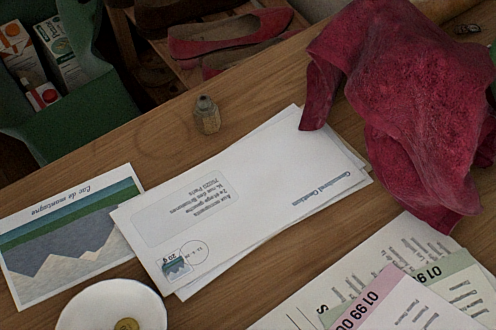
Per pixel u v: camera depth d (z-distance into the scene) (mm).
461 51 770
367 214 858
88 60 1815
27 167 1956
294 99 953
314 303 790
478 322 775
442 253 822
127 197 870
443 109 754
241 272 818
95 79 1696
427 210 840
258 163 889
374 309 783
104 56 2174
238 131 925
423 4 989
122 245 835
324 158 893
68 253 829
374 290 795
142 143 915
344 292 797
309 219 855
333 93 861
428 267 811
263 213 851
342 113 940
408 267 813
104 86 1715
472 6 1037
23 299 797
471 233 843
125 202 862
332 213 859
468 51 775
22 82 1896
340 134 922
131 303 786
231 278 814
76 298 776
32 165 1960
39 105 1830
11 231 845
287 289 806
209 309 793
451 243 829
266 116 938
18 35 1908
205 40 1645
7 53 1894
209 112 902
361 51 819
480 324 773
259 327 775
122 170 891
